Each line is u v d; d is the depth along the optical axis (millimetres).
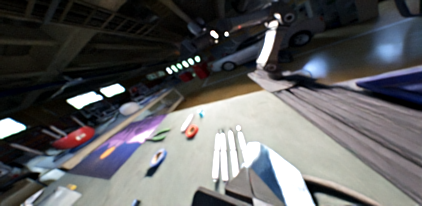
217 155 238
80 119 7698
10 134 5428
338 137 163
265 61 372
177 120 516
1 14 1361
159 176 259
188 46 303
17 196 1268
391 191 117
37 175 1684
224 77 3103
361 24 2431
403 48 1069
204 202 64
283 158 188
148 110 3152
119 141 567
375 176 131
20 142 5362
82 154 849
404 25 1522
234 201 63
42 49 2854
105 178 333
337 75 1098
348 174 141
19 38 2092
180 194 202
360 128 174
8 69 2720
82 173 418
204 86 3078
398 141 133
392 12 2318
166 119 587
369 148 141
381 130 150
